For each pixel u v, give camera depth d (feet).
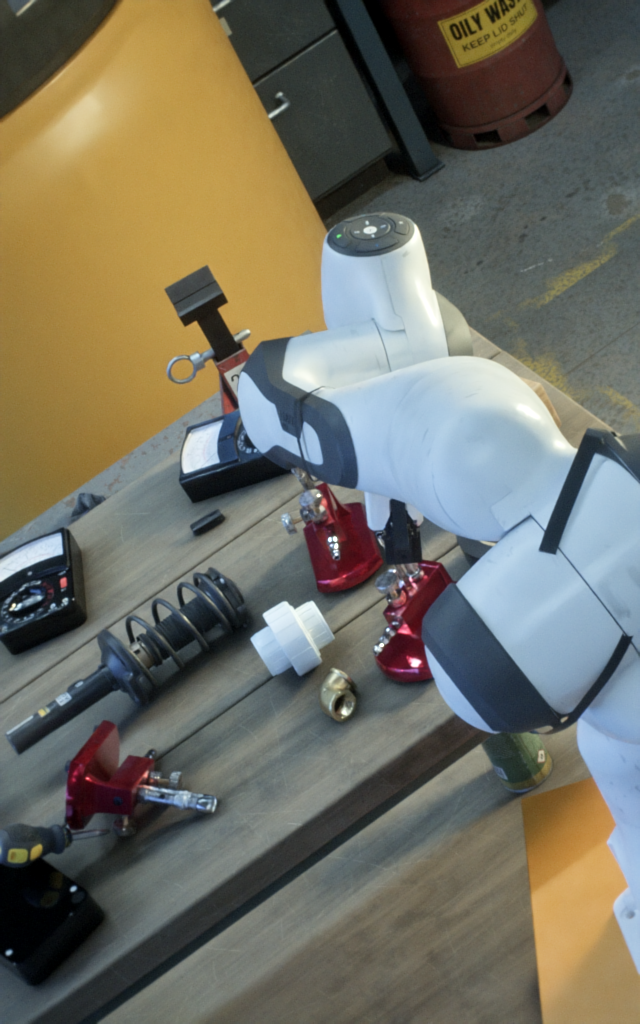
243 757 6.926
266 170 10.835
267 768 6.844
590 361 12.259
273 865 6.620
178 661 7.220
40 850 6.721
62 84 9.725
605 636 4.616
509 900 8.602
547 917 6.626
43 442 10.212
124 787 6.757
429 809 9.132
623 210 13.197
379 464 5.163
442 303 5.921
